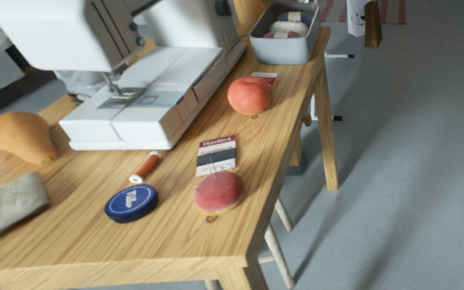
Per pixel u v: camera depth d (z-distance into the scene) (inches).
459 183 61.46
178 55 31.06
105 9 21.40
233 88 27.86
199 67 29.59
